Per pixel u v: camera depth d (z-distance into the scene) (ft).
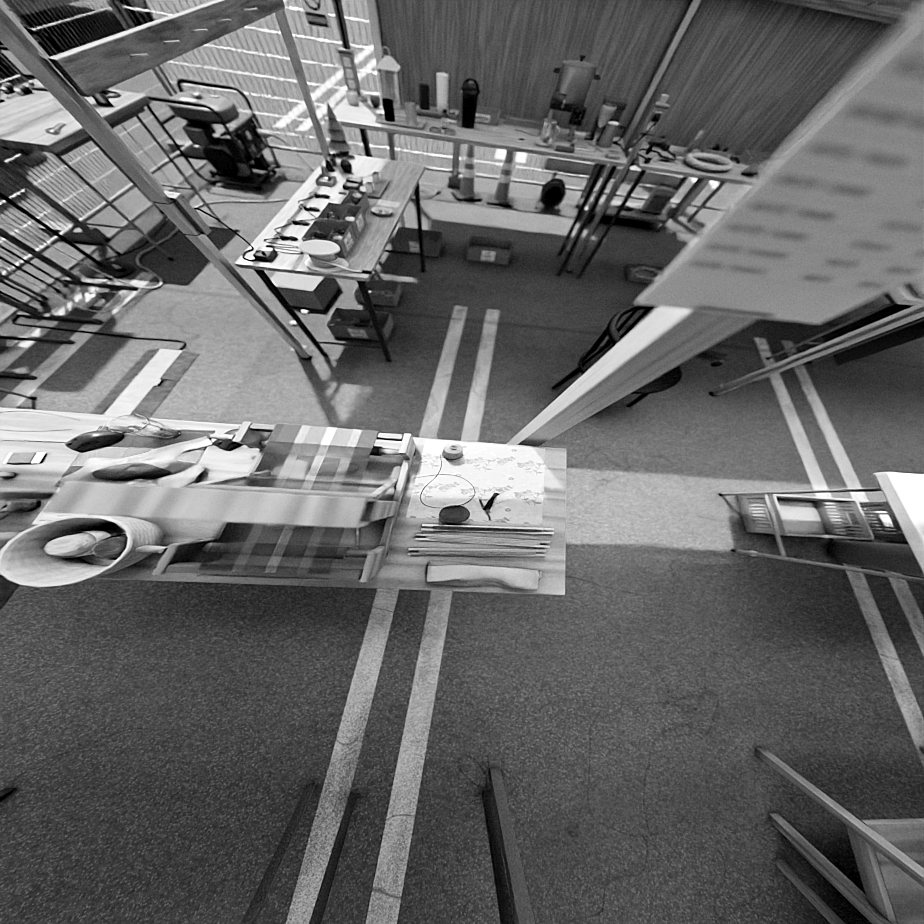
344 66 5.095
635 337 1.307
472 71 5.180
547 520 2.595
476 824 3.340
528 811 3.426
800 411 6.680
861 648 4.569
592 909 3.146
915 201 0.618
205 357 5.767
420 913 3.023
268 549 1.997
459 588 2.287
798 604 4.773
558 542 2.519
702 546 5.048
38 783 3.160
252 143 7.866
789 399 6.811
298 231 4.062
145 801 3.177
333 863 2.698
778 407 6.668
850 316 8.497
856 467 6.126
